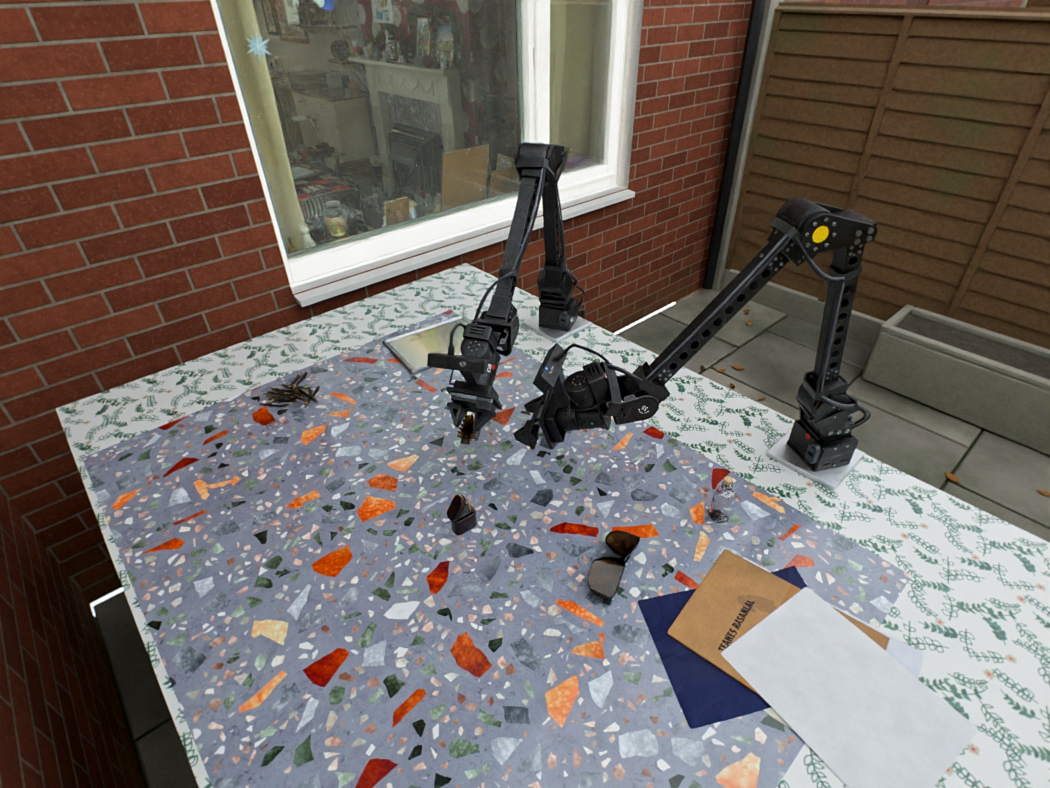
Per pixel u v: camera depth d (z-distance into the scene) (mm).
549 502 1141
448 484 1185
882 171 2923
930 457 2535
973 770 744
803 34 2944
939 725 790
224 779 747
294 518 1114
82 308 1590
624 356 1580
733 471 1207
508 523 1098
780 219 904
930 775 740
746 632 903
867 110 2868
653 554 1035
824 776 742
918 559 1018
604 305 3261
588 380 988
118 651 1835
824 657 867
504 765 758
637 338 3408
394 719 807
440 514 1119
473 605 954
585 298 3114
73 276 1545
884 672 848
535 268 2750
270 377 1517
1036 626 909
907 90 2711
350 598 968
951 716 799
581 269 2985
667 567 1011
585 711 813
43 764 1036
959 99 2579
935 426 2711
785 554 1031
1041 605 939
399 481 1194
